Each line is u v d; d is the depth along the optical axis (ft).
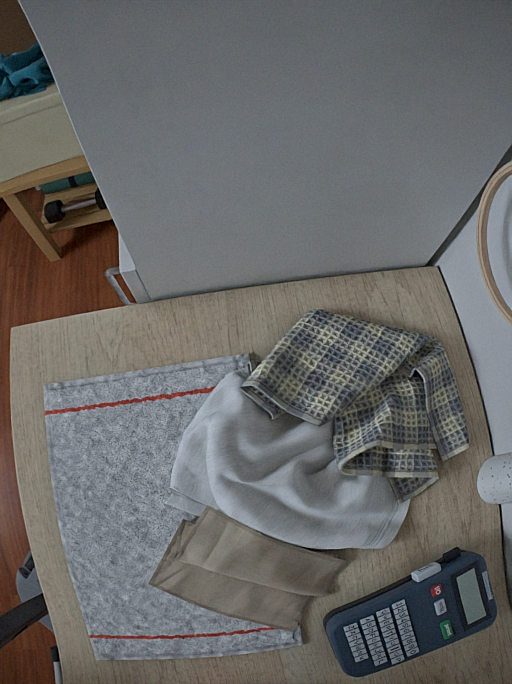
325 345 1.398
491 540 1.220
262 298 1.551
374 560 1.228
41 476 1.325
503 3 0.511
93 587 1.176
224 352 1.481
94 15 0.454
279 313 1.531
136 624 1.129
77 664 1.062
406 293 1.561
